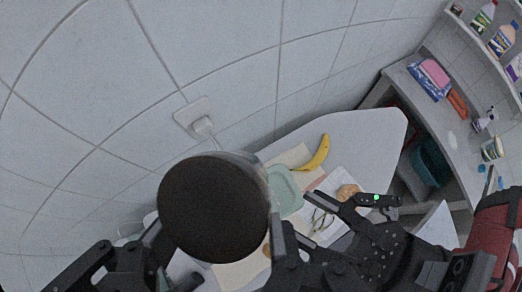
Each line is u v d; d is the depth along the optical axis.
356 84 0.749
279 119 0.599
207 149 0.483
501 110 0.422
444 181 0.810
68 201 0.218
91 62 0.117
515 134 0.342
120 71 0.158
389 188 1.307
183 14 0.157
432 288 0.064
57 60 0.075
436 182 0.809
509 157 0.409
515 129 0.337
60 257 0.238
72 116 0.137
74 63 0.098
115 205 0.393
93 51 0.110
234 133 0.499
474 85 0.568
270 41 0.279
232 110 0.398
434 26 0.636
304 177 0.526
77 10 0.060
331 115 0.614
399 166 1.005
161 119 0.281
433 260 0.091
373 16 0.345
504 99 0.379
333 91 0.660
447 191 0.747
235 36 0.232
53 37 0.054
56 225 0.210
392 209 0.150
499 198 0.091
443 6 0.459
